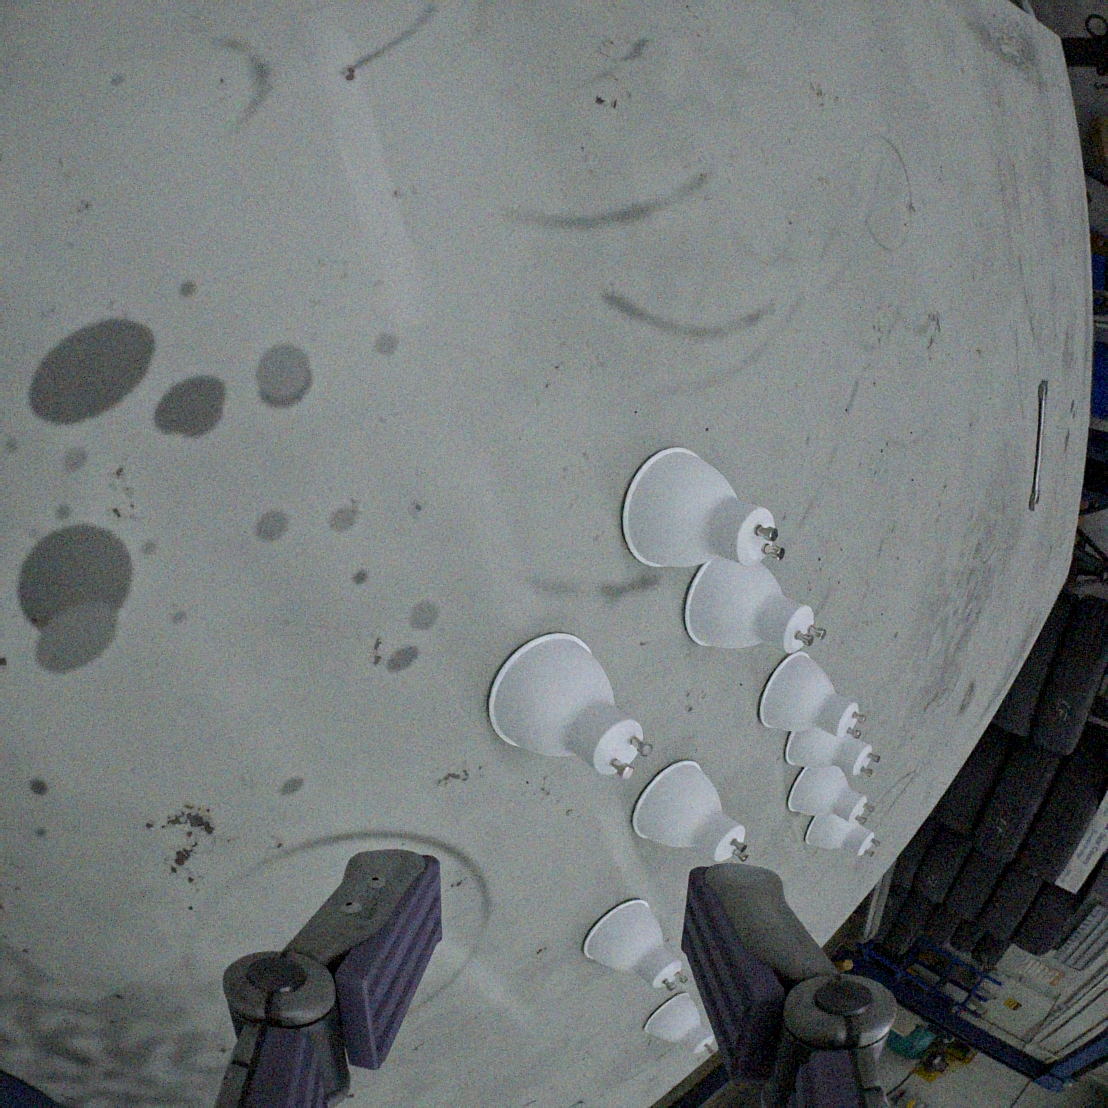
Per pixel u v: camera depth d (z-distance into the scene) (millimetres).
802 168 271
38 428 125
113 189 120
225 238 144
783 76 249
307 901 210
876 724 499
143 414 144
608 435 242
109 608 148
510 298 202
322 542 186
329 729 201
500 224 192
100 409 135
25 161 101
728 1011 58
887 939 3788
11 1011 128
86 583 142
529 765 262
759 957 60
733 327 268
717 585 284
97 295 127
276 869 199
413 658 215
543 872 287
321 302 166
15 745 133
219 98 128
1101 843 1934
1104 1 1028
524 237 199
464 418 204
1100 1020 2899
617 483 250
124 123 115
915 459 412
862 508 377
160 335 141
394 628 208
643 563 270
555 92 188
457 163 177
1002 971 3805
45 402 125
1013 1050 2867
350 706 205
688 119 224
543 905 295
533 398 218
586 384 230
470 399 204
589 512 246
